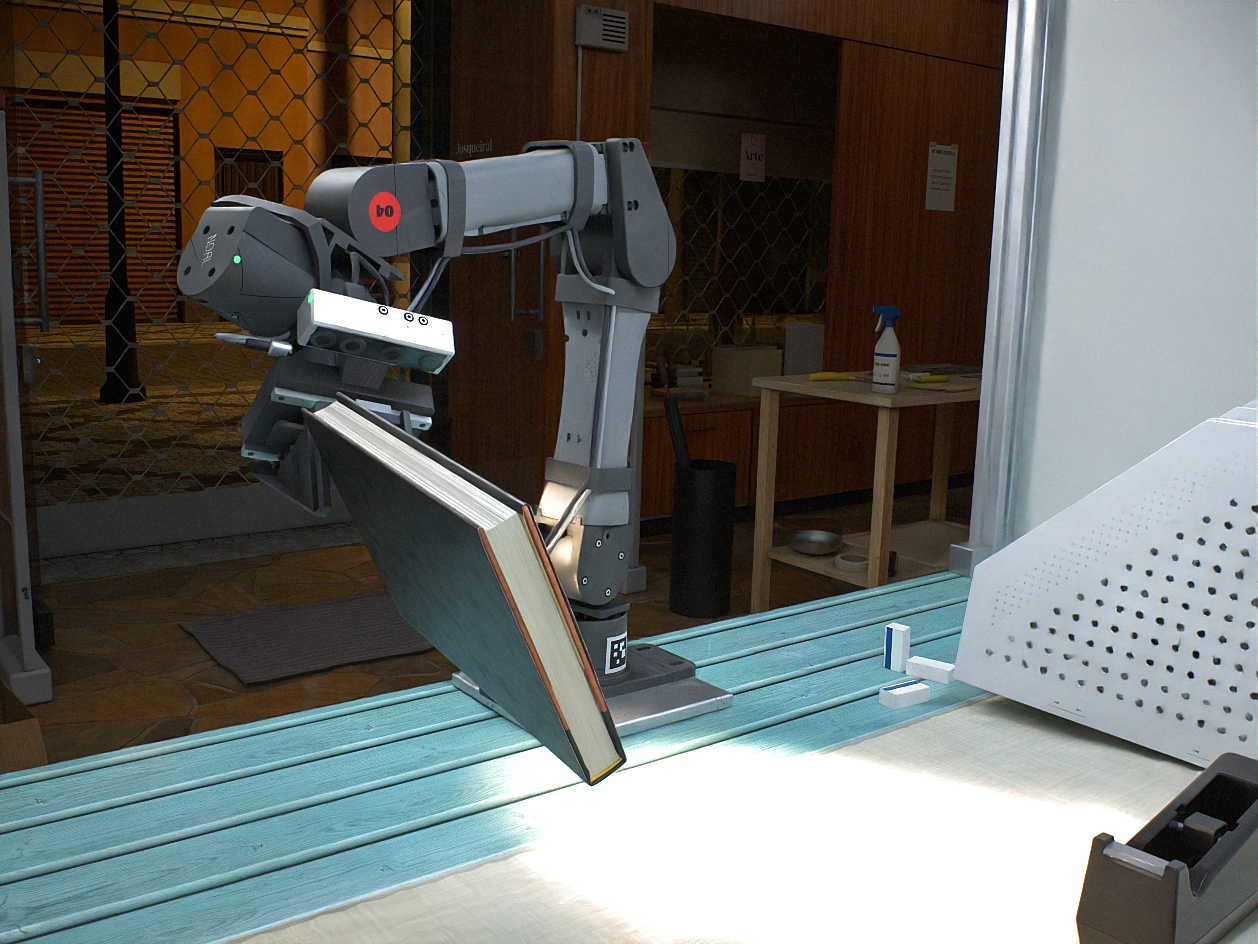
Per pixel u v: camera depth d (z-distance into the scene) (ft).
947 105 18.258
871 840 2.662
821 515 17.768
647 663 3.559
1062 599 3.208
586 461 3.250
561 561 3.268
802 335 18.553
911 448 18.966
